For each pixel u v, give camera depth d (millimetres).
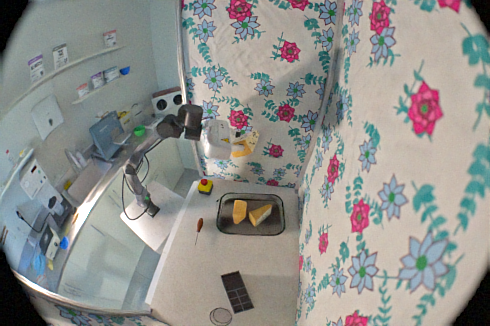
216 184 905
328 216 415
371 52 232
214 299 424
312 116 605
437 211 79
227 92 597
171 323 298
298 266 546
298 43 438
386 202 189
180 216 724
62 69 404
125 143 1080
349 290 191
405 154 160
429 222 87
